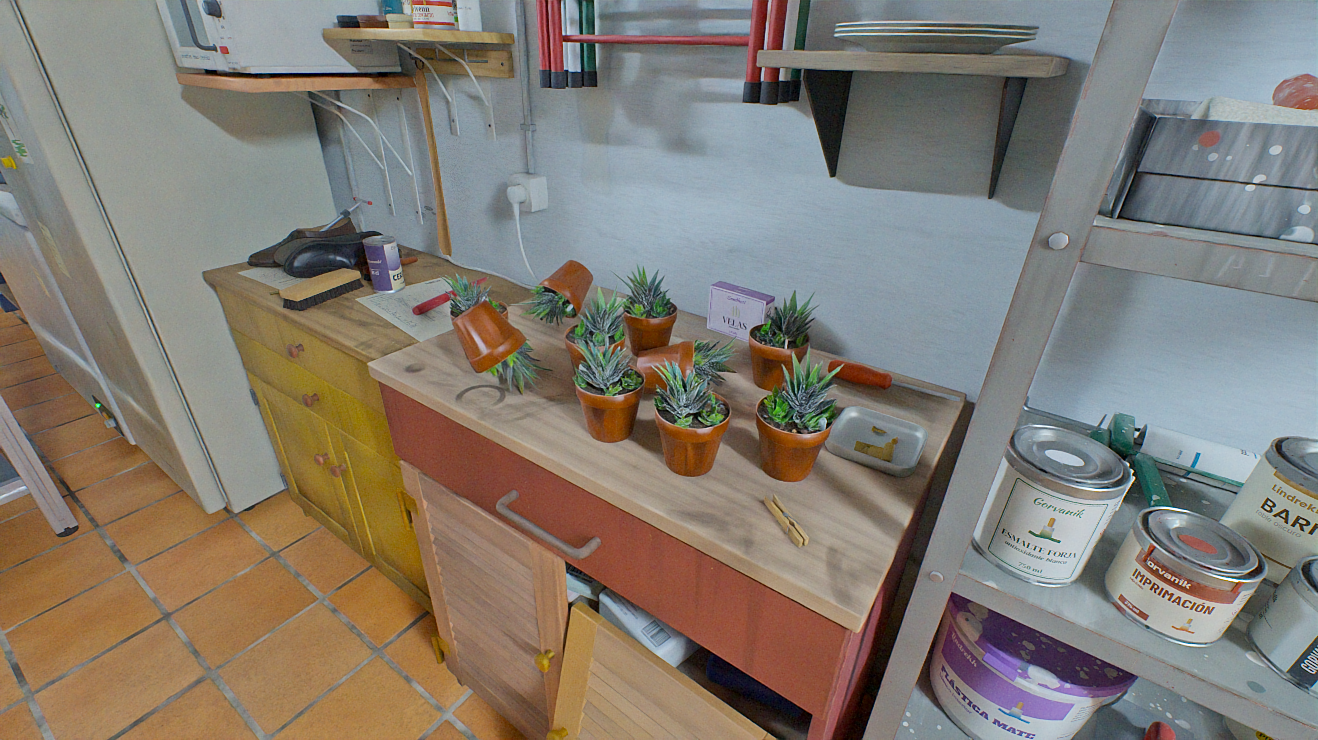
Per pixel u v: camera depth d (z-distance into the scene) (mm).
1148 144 379
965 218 816
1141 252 393
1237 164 360
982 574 559
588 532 746
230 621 1472
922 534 1046
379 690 1325
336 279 1277
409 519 1071
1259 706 456
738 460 723
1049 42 694
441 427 869
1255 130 350
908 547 951
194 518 1785
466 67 1191
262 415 1606
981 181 788
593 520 729
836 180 899
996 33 577
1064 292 425
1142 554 502
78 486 1899
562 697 915
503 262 1439
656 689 796
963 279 847
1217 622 481
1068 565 535
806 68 644
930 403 855
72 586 1554
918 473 709
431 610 1411
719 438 671
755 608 615
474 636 1121
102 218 1319
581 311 1123
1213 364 719
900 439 767
